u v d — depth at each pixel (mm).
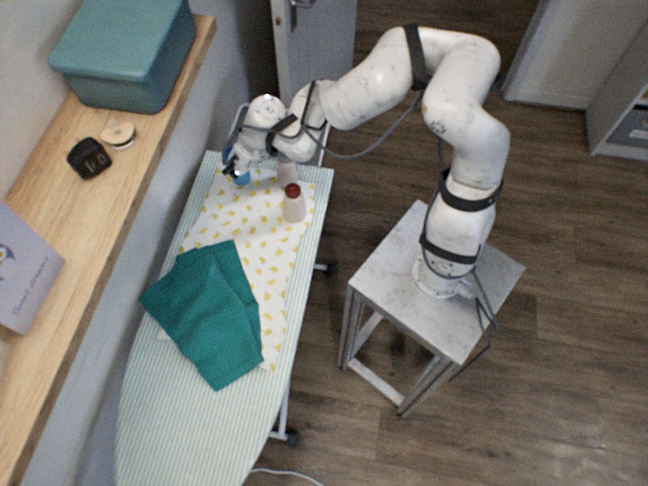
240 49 1618
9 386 554
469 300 1142
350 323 1386
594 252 2168
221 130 1559
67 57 685
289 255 1171
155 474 941
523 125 2525
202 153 1422
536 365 1922
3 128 656
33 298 583
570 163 2407
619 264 2140
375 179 2352
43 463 876
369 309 2030
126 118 749
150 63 683
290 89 1642
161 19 726
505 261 1192
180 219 1223
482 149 698
